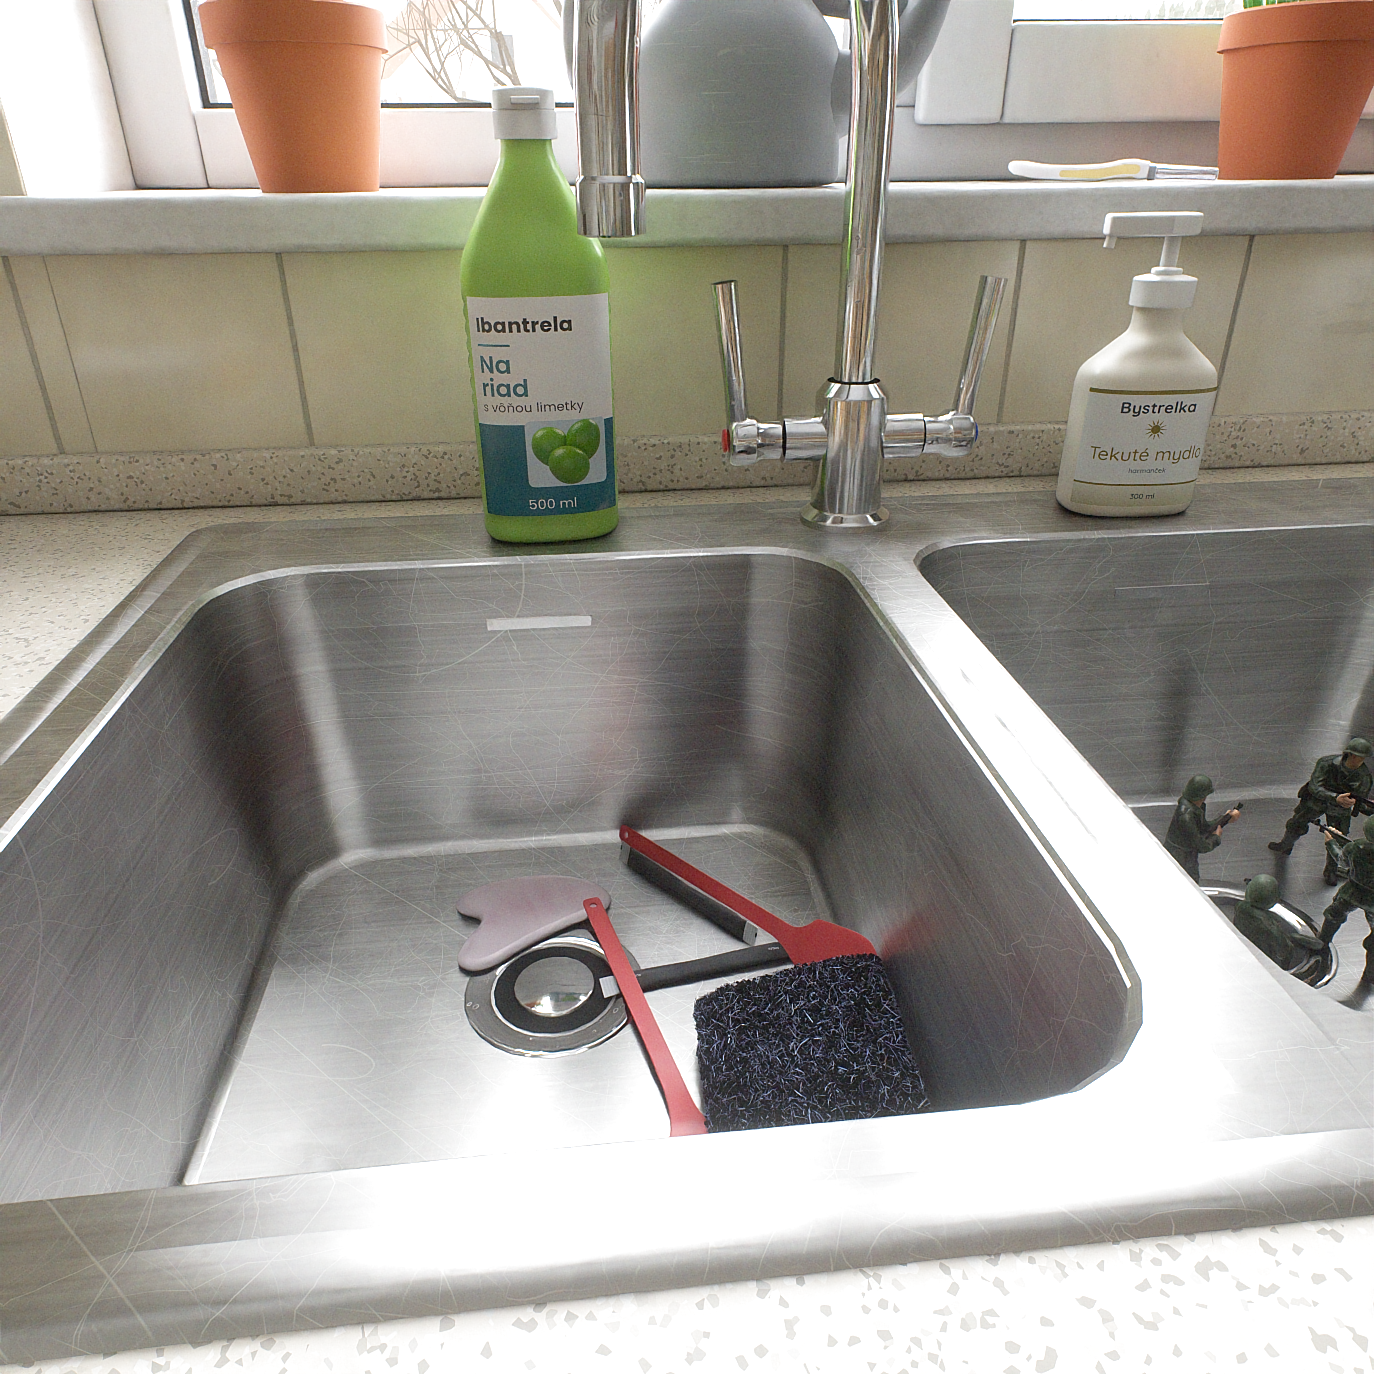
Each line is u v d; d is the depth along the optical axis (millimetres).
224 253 603
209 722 504
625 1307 195
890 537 585
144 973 412
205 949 470
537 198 505
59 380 624
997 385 687
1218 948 278
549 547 575
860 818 513
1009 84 736
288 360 633
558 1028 495
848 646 535
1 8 566
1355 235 667
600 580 570
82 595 522
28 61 591
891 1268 201
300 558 562
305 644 565
